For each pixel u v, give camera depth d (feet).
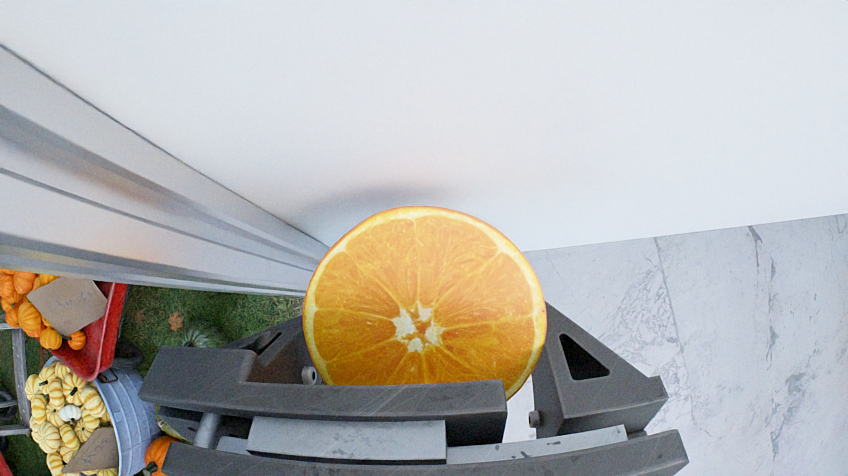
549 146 0.347
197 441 0.210
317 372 0.389
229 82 0.185
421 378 0.354
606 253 1.261
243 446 0.220
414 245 0.337
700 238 1.266
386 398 0.223
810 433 1.119
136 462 3.005
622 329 1.223
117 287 2.818
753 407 1.161
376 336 0.347
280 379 0.297
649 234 1.177
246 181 0.345
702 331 1.216
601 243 1.266
